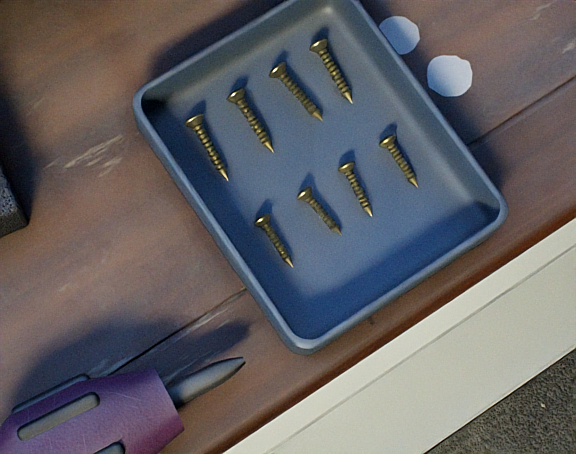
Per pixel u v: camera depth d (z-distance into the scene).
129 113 0.441
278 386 0.420
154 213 0.433
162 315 0.424
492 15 0.459
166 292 0.426
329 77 0.446
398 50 0.453
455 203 0.437
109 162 0.436
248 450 0.591
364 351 0.428
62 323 0.421
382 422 0.901
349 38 0.449
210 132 0.438
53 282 0.425
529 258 0.622
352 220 0.433
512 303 0.928
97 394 0.387
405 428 0.900
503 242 0.437
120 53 0.447
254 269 0.426
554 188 0.443
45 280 0.425
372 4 0.457
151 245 0.430
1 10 0.448
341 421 0.899
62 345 0.419
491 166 0.444
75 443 0.378
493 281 0.618
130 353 0.420
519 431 1.629
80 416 0.381
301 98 0.438
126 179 0.435
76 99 0.442
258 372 0.421
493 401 0.910
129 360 0.420
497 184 0.442
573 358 1.658
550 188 0.443
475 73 0.453
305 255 0.429
